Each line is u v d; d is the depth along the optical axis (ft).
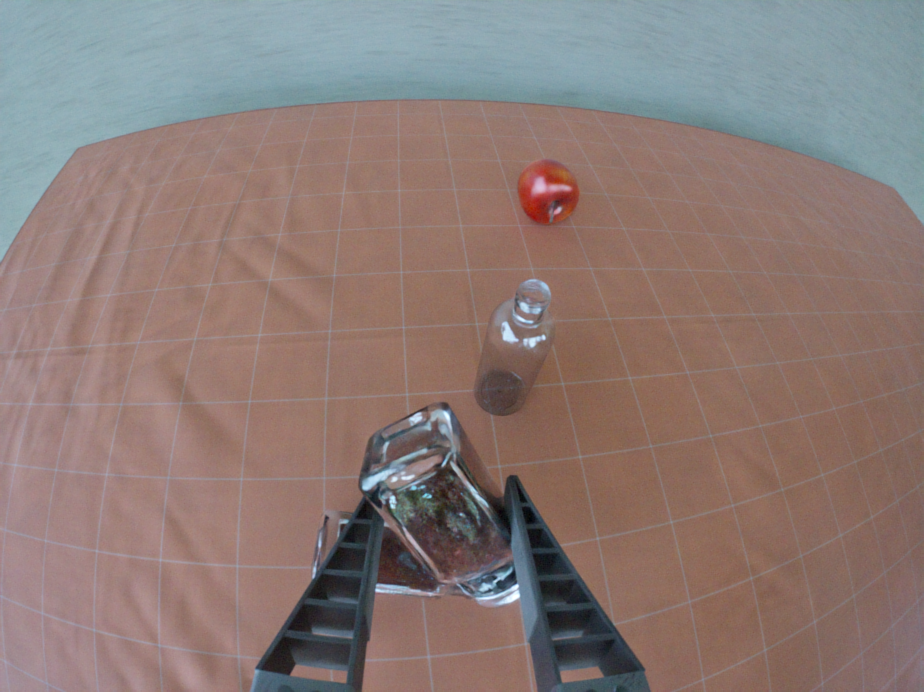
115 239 1.279
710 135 2.097
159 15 1.649
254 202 1.413
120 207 1.378
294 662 0.382
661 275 1.377
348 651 0.370
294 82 2.259
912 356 1.334
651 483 0.977
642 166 1.763
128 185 1.458
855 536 0.891
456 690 0.699
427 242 1.354
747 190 1.803
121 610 0.675
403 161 1.598
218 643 0.688
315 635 0.366
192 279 1.201
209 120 1.753
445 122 1.799
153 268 1.215
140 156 1.580
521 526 0.553
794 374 1.201
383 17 1.998
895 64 1.879
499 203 1.495
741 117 2.627
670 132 2.021
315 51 2.112
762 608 0.797
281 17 1.887
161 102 2.137
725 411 1.104
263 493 0.887
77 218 1.338
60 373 0.969
